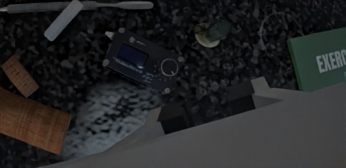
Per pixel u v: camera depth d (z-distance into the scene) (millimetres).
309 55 327
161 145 79
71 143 267
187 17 302
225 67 308
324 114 65
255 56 317
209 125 81
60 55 271
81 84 273
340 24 350
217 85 304
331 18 347
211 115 300
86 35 278
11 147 254
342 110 64
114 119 278
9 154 253
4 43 259
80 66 274
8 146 253
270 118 72
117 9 286
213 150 69
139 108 284
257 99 111
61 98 268
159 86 275
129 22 288
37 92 264
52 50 269
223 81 306
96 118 274
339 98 69
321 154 54
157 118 123
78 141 268
